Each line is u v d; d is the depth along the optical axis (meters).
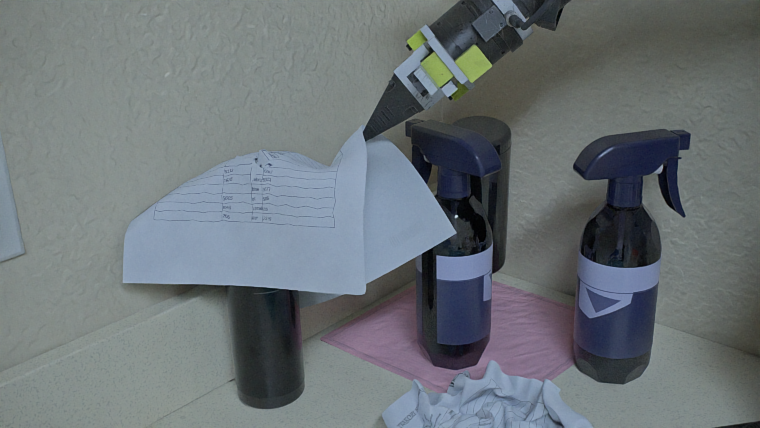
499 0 0.655
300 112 0.844
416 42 0.680
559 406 0.704
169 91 0.723
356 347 0.876
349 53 0.877
